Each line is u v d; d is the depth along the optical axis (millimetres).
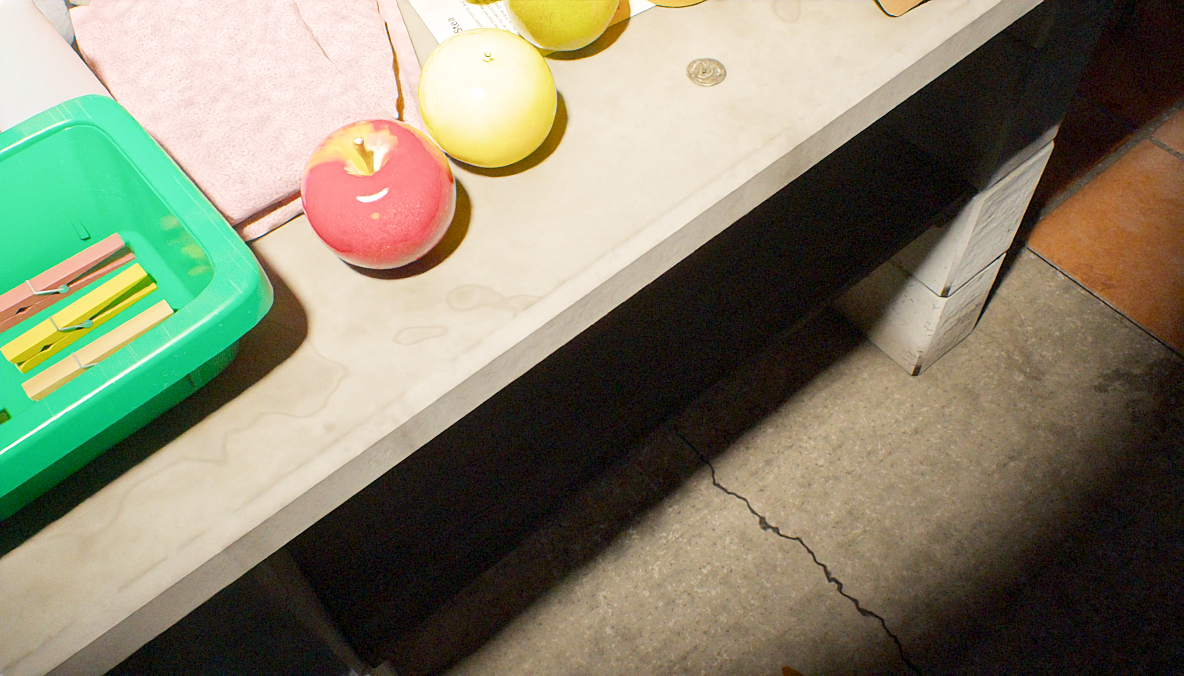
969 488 1283
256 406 492
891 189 1059
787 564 1248
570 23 563
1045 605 1201
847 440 1330
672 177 548
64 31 593
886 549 1249
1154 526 1242
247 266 449
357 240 484
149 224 523
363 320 514
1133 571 1215
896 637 1193
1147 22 1686
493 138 520
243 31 588
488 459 929
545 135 542
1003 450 1307
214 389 499
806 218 1048
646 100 580
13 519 470
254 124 544
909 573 1232
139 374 427
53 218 527
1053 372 1361
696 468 1325
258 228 542
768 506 1290
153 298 525
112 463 481
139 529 462
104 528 464
